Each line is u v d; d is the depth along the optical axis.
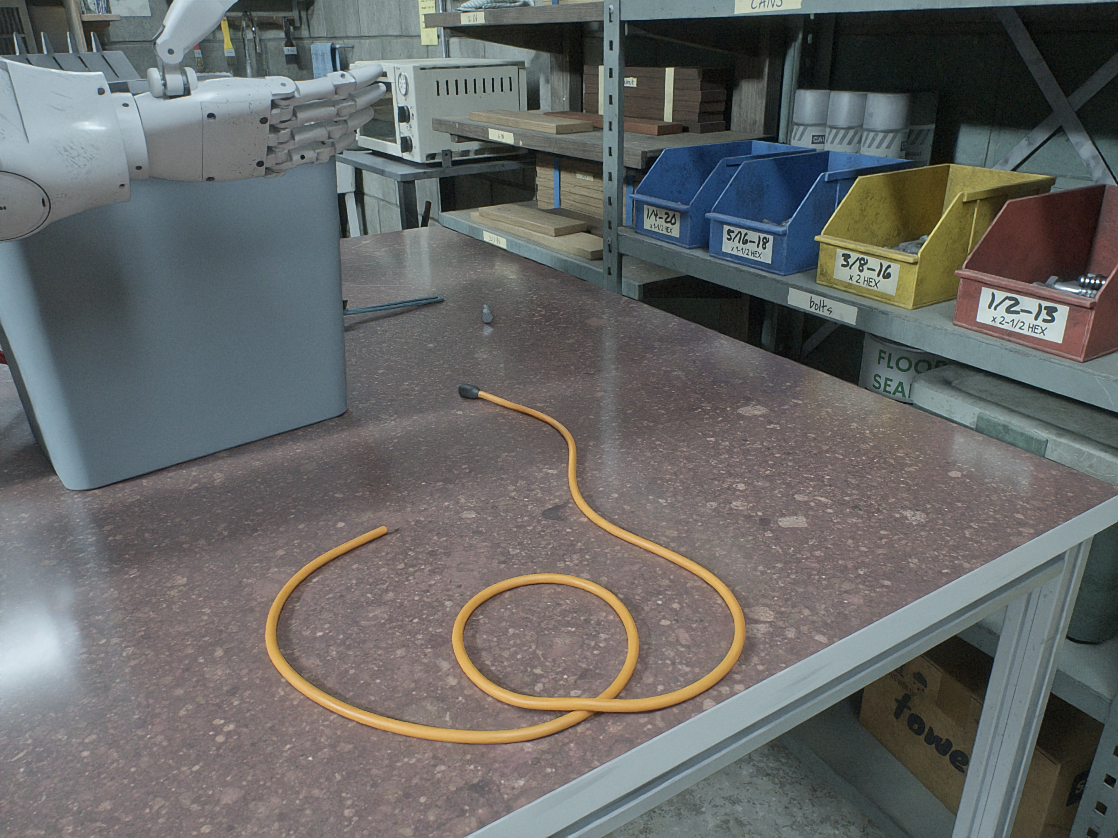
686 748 0.478
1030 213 0.911
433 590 0.583
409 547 0.633
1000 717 0.796
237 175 0.606
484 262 1.415
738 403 0.863
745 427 0.811
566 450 0.774
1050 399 0.961
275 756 0.452
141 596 0.584
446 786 0.431
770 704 0.509
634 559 0.613
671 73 1.668
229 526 0.665
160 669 0.516
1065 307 0.804
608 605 0.564
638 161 1.442
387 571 0.605
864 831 1.293
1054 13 1.173
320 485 0.723
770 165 1.214
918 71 1.364
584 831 0.470
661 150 1.452
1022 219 0.908
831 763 1.236
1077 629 0.913
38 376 0.667
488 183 2.677
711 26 1.499
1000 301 0.859
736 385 0.907
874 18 1.409
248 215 0.714
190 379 0.738
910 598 0.564
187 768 0.445
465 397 0.892
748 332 1.775
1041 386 0.832
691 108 1.644
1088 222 0.974
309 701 0.488
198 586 0.593
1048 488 0.693
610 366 0.965
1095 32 1.138
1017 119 1.250
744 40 1.548
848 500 0.682
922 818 1.148
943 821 1.143
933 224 1.152
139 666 0.519
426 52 2.834
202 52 3.552
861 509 0.669
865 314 0.991
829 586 0.578
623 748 0.452
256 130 0.581
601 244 1.734
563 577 0.584
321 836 0.406
